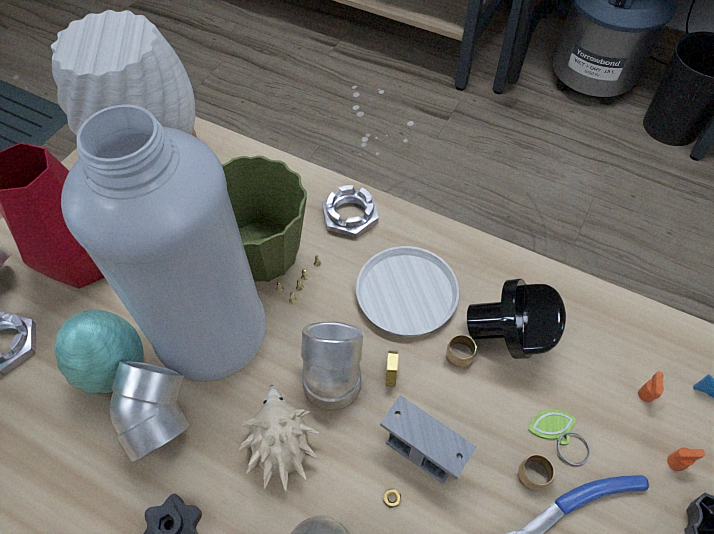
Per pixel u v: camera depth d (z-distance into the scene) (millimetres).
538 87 1944
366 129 1847
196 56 2045
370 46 2065
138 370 388
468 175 1741
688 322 473
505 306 421
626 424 429
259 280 495
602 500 401
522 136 1824
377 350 462
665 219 1647
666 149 1790
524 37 1571
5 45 2086
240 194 500
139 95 463
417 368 454
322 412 436
